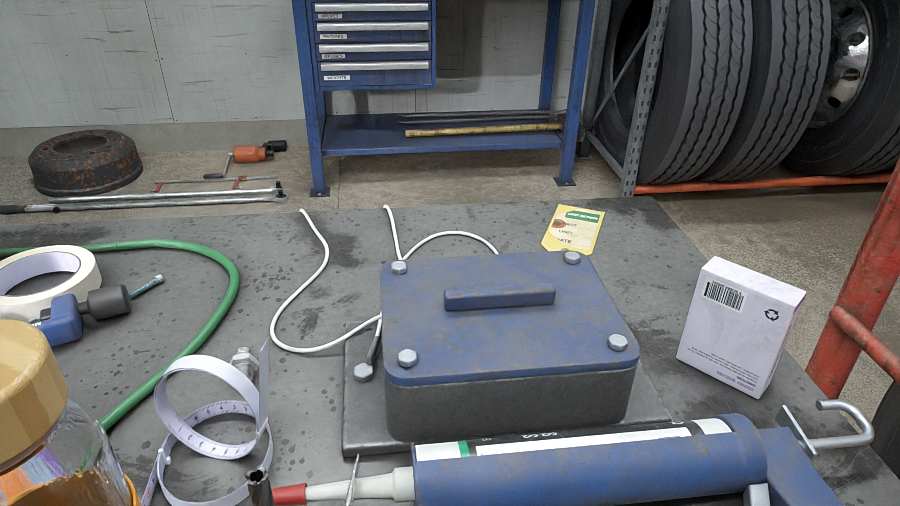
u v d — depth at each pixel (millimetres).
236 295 629
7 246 701
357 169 2998
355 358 534
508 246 717
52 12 2738
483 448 406
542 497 395
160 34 2843
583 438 415
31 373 202
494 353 445
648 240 733
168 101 3011
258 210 2634
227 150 3170
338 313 606
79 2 2730
